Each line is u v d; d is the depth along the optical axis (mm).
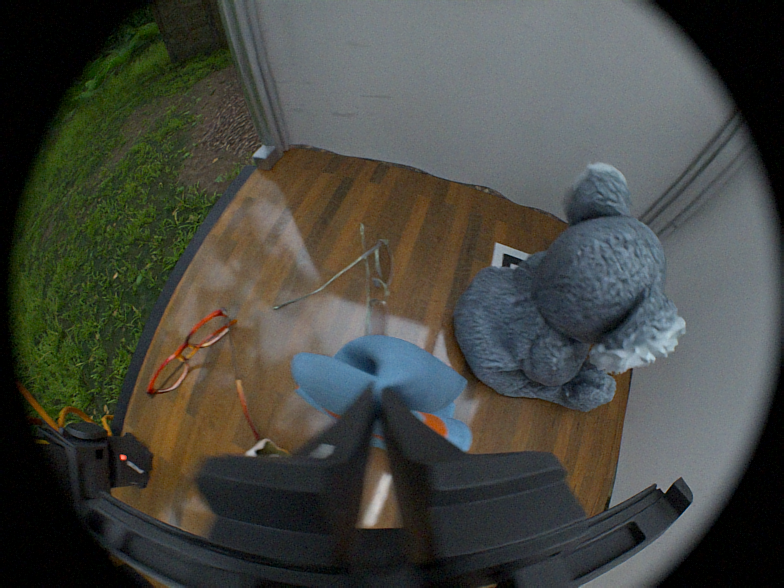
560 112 222
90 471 105
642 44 113
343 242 327
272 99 302
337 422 81
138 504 178
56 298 1121
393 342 178
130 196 1502
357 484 72
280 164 381
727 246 150
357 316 293
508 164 324
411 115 304
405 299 302
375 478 230
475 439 247
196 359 263
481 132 292
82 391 914
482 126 284
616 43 127
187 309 285
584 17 122
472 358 241
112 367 975
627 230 128
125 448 177
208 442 229
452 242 333
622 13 96
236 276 305
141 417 227
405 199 357
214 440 230
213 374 258
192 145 1706
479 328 233
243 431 238
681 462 139
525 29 162
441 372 218
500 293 228
